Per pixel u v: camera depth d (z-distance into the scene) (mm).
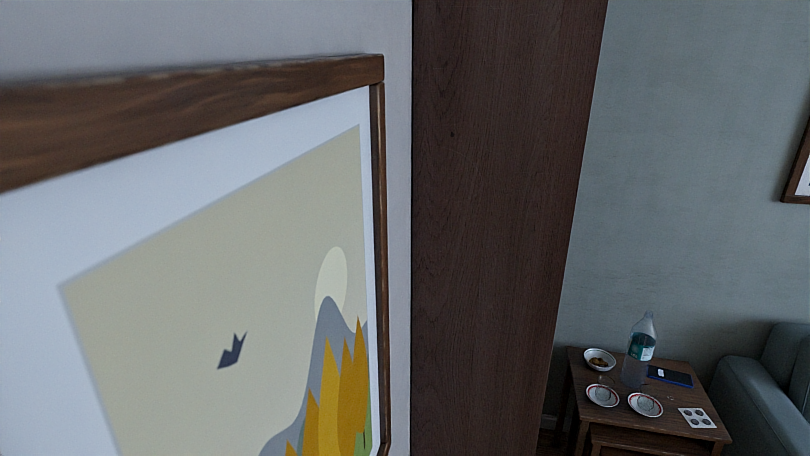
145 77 171
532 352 915
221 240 246
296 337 354
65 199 155
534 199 789
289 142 314
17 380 144
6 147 124
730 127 1507
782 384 1644
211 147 230
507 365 941
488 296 886
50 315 153
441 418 1040
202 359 238
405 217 805
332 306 430
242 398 281
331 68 349
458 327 930
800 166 1486
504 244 835
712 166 1566
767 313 1727
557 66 698
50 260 151
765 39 1392
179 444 225
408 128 765
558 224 797
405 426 1006
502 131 755
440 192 822
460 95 747
